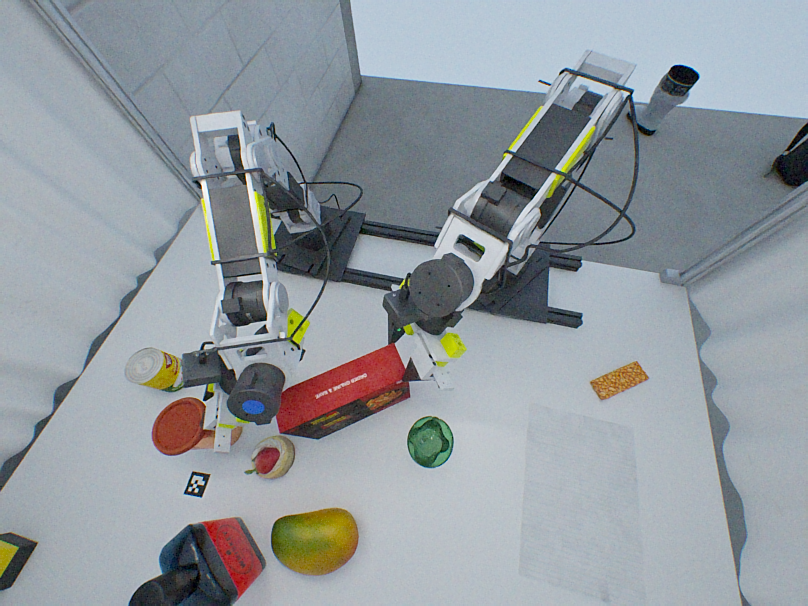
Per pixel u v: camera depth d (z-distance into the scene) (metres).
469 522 0.587
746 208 1.932
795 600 0.458
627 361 0.710
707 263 0.700
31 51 0.576
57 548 0.593
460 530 0.582
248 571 0.513
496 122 2.388
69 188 0.679
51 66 0.605
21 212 0.604
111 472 0.648
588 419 0.658
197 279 0.853
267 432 0.671
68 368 0.719
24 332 0.644
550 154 0.373
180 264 0.878
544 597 0.536
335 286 0.827
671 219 1.917
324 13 1.920
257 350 0.453
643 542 0.564
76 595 0.561
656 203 1.977
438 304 0.338
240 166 0.455
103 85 0.668
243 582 0.487
